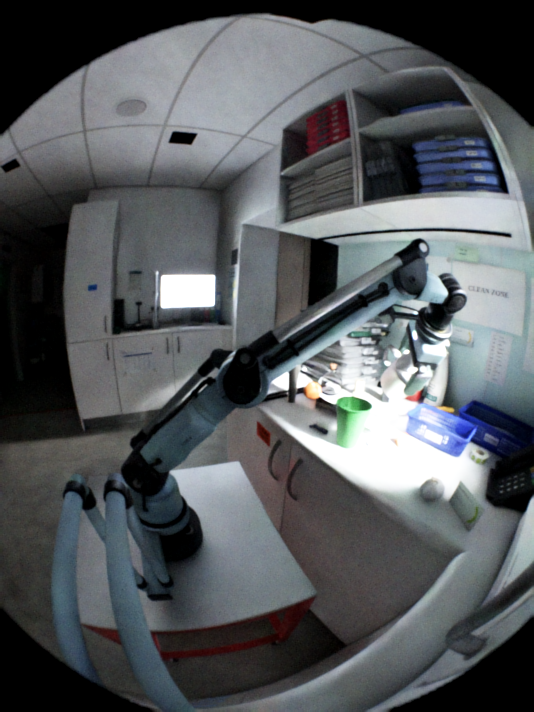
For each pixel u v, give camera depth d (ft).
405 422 2.174
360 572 1.448
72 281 5.007
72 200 5.642
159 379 7.205
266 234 7.280
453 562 0.718
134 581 0.297
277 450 2.396
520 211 0.747
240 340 7.958
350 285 0.832
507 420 1.786
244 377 0.976
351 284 0.832
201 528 1.538
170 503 1.268
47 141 1.668
